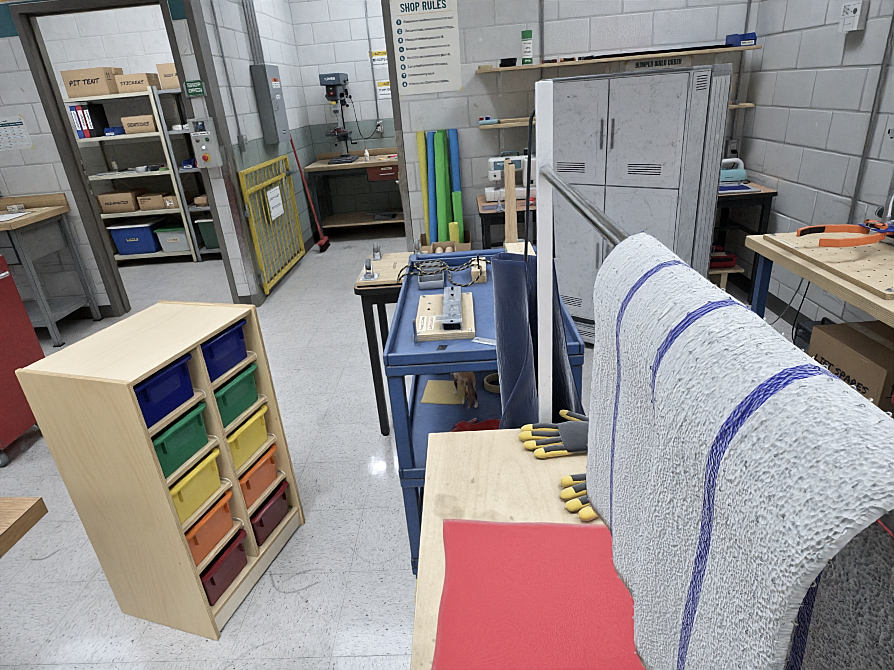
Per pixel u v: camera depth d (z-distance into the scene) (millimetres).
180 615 1659
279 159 4856
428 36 3548
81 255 4216
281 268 4970
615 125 2647
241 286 4285
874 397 1966
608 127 2672
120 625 1731
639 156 2623
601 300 445
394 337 1461
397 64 3621
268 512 1897
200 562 1619
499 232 4061
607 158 2730
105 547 1634
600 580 789
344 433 2621
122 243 5764
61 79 5513
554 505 936
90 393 1352
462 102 3707
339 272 5029
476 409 1753
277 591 1804
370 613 1700
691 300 327
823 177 2929
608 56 3362
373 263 2481
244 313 1694
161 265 5778
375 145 6268
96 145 5767
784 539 208
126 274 5563
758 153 3556
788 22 3146
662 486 315
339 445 2534
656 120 2516
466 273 1937
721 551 269
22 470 2552
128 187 5936
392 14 3505
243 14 4444
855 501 183
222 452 1668
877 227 1831
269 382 1827
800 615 287
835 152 2825
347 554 1927
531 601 766
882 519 185
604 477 502
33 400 1441
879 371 1933
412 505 1506
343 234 6402
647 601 363
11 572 1973
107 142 5751
